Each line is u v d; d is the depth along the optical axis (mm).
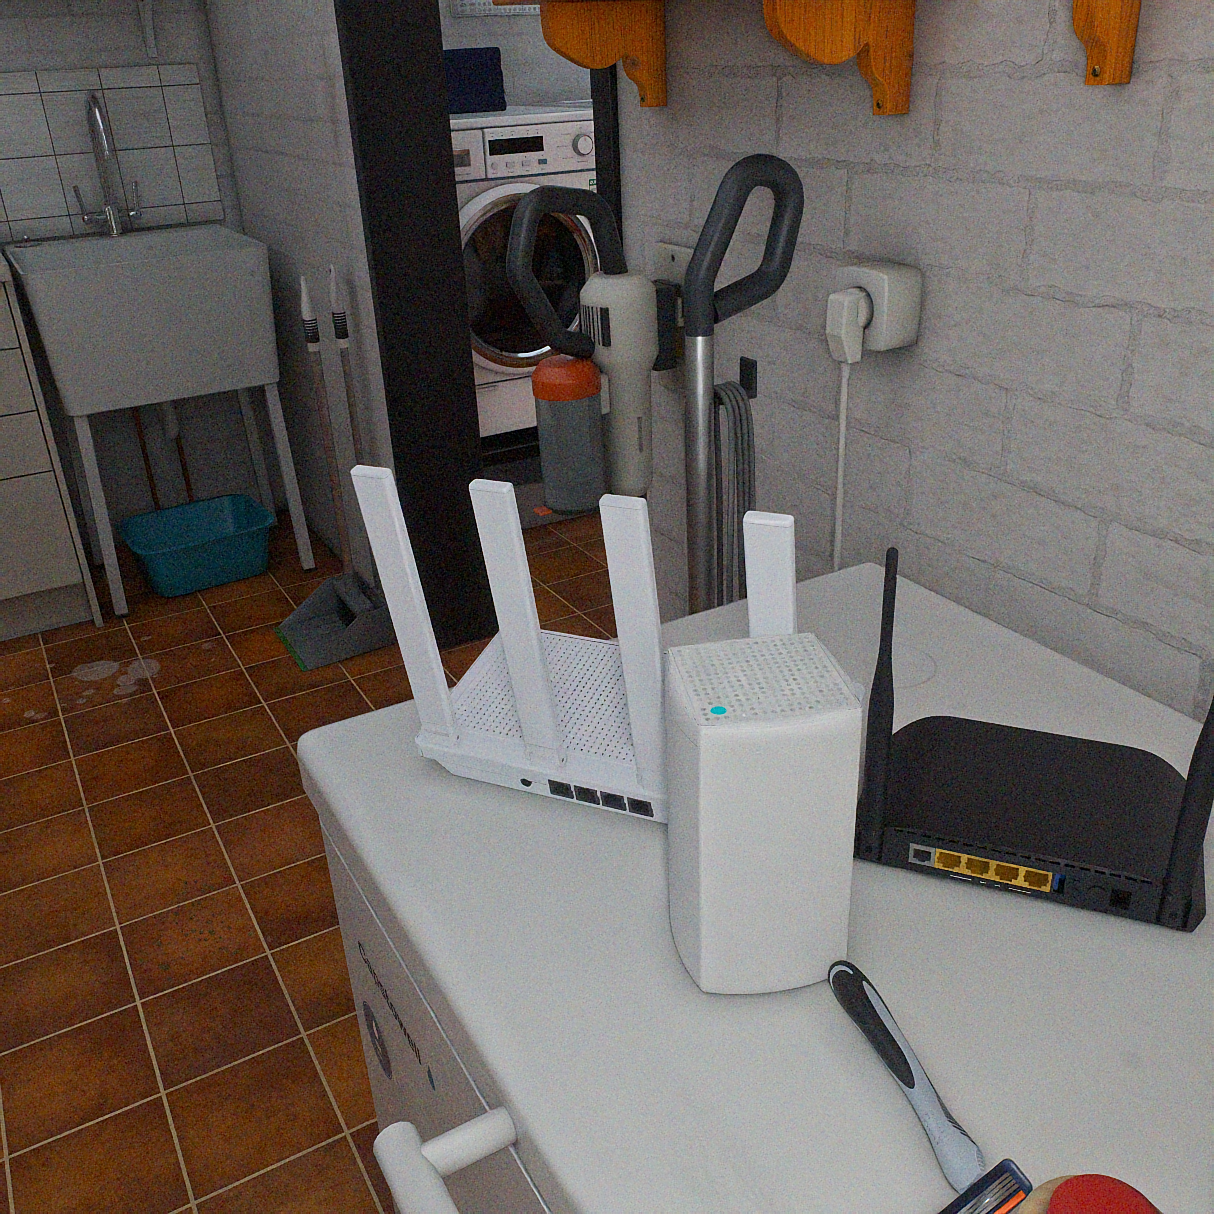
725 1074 526
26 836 2135
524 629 649
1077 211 884
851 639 903
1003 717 791
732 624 934
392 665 2681
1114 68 806
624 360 1346
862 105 1053
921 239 1032
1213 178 784
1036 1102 505
